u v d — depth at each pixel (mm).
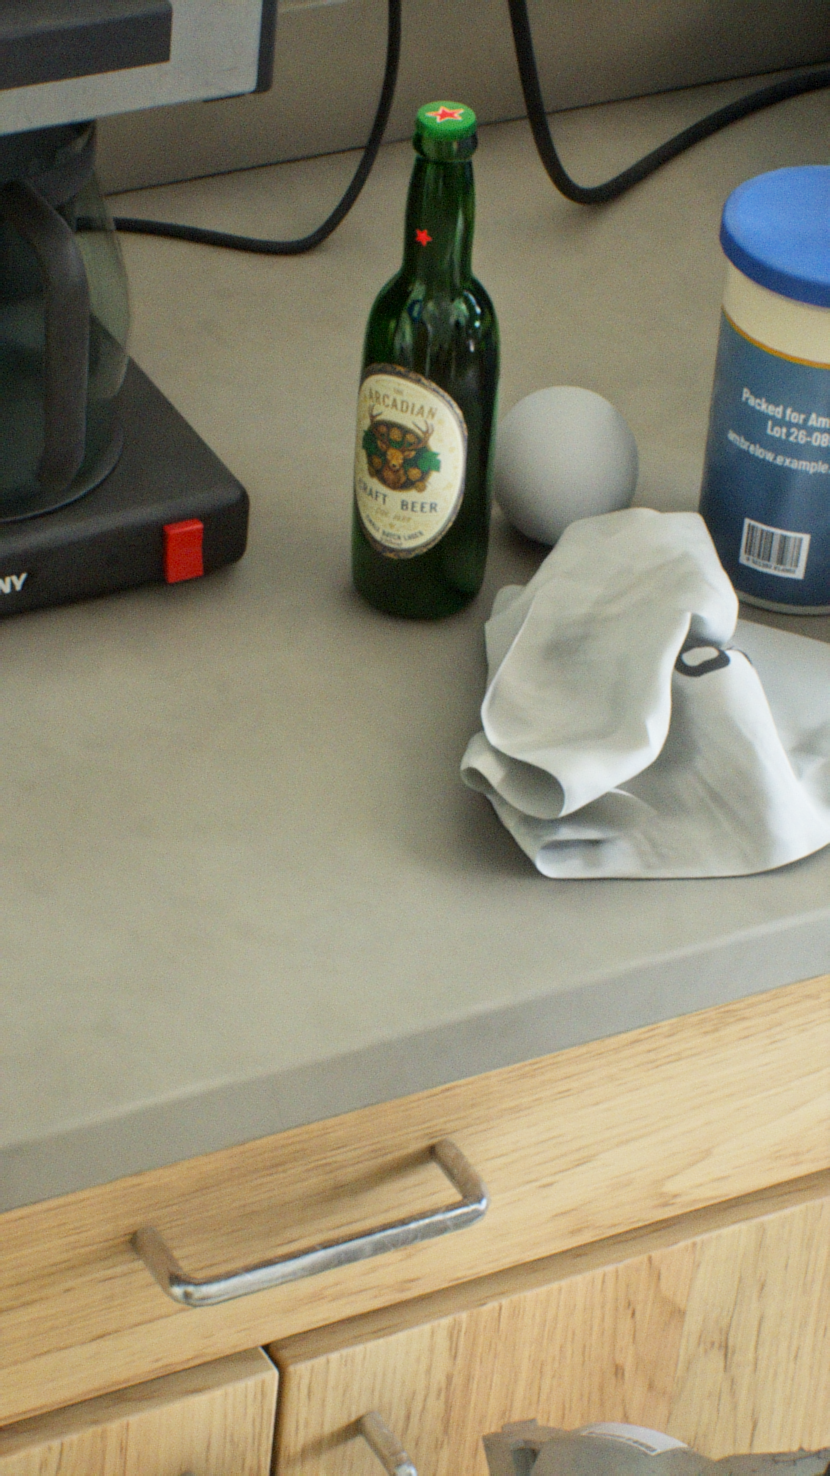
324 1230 1695
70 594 1788
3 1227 1607
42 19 1597
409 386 1739
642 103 2196
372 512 1783
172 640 1786
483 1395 1796
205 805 1699
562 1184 1750
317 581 1829
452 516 1776
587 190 2078
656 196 2120
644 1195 1779
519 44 1964
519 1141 1721
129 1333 1674
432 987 1621
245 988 1612
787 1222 1829
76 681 1758
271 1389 1728
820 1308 1875
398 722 1754
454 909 1660
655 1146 1764
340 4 2076
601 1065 1719
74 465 1712
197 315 1995
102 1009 1595
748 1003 1741
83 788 1701
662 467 1923
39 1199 1557
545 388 1968
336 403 1944
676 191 2125
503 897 1668
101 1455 1701
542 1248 1767
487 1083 1692
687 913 1669
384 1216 1708
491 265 2053
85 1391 1681
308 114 2104
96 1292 1652
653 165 2133
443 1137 1698
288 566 1837
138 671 1767
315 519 1867
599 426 1833
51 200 1712
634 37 2175
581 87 2177
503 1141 1717
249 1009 1602
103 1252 1641
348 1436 1769
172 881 1659
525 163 2135
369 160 2047
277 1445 1754
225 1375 1720
